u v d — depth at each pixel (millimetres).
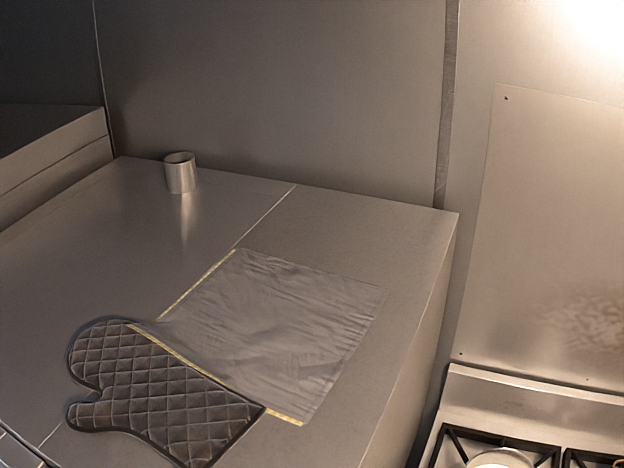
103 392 543
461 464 1082
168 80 1117
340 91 962
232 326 680
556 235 913
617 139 768
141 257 834
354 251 838
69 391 564
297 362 619
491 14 765
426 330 789
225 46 1011
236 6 952
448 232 882
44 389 562
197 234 896
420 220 921
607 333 962
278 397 569
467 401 1182
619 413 1001
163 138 1213
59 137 1072
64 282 769
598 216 854
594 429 1057
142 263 818
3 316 686
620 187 806
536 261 960
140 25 1068
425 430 1367
